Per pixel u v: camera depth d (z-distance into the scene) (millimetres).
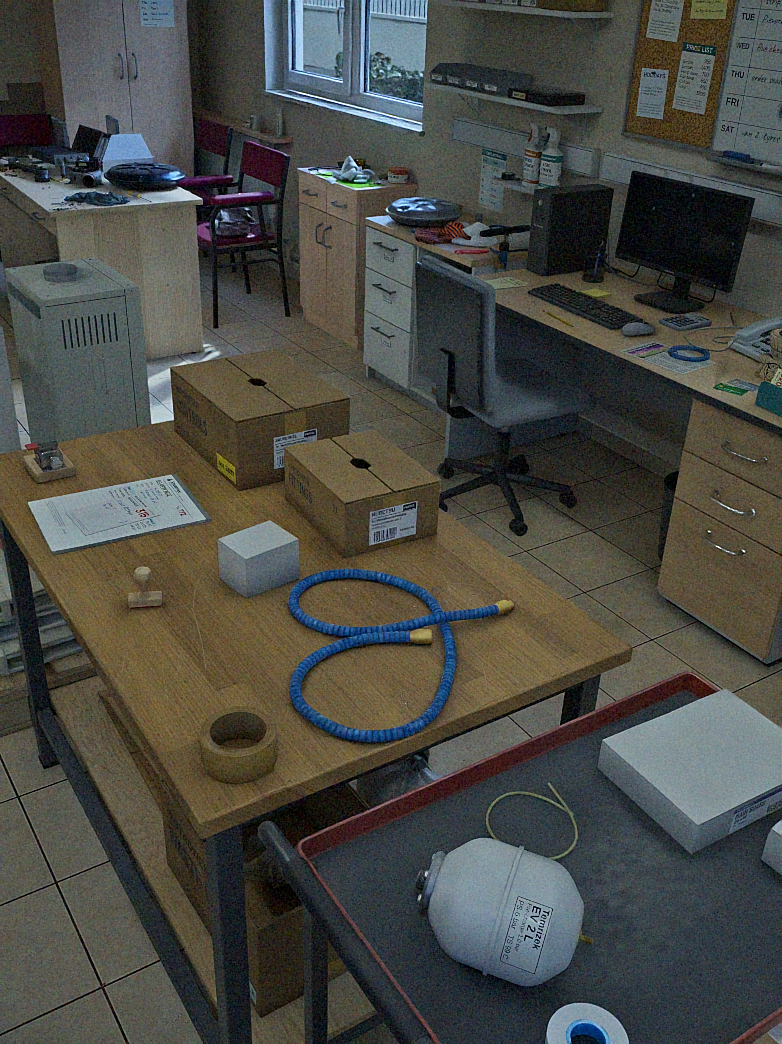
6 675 2603
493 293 3158
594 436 4344
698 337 3246
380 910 1200
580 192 3713
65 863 2266
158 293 4886
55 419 3188
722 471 2893
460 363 3371
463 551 1894
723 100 3406
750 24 3255
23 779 2488
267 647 1614
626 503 3860
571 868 1265
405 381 4596
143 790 2191
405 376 4586
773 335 2868
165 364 4975
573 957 1153
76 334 3077
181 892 1959
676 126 3593
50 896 2186
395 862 1264
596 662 1611
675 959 1155
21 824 2361
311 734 1439
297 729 1447
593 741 1473
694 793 1316
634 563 3477
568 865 1269
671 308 3458
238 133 6232
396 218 4412
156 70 6196
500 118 4375
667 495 3373
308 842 1257
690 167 3598
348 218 4959
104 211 4566
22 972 2023
